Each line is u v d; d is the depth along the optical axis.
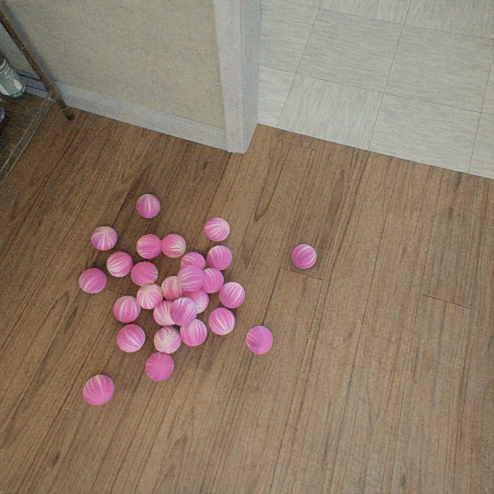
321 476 0.981
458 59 1.426
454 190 1.249
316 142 1.320
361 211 1.228
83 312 1.128
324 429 1.015
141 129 1.347
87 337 1.104
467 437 1.010
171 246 1.122
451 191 1.248
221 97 1.108
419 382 1.053
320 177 1.273
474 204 1.231
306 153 1.306
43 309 1.134
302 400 1.039
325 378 1.057
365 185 1.260
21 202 1.253
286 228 1.212
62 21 1.054
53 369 1.076
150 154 1.312
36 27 1.108
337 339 1.092
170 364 1.024
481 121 1.335
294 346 1.087
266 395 1.044
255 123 1.318
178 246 1.127
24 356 1.090
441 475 0.982
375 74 1.413
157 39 0.996
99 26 1.024
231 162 1.298
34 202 1.253
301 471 0.985
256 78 1.142
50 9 1.032
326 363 1.070
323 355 1.078
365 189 1.255
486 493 0.971
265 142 1.323
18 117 1.365
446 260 1.169
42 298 1.145
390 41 1.462
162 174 1.285
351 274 1.157
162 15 0.927
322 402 1.037
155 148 1.320
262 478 0.981
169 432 1.018
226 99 1.084
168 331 1.041
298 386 1.051
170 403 1.041
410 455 0.996
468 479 0.980
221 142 1.281
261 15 1.517
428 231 1.202
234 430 1.017
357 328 1.102
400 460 0.992
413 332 1.097
